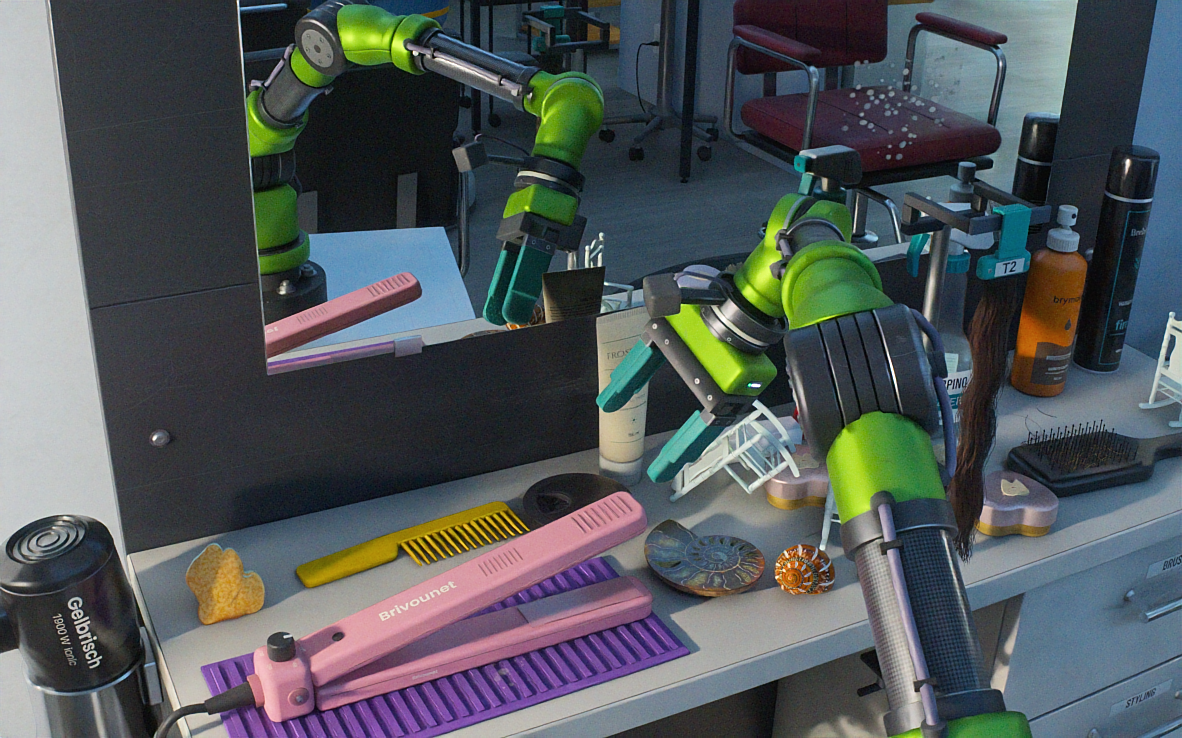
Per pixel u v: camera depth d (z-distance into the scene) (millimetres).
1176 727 1275
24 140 938
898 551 639
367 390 1120
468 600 922
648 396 1263
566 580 1053
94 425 1049
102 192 952
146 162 959
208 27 941
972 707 606
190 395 1048
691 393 1286
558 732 913
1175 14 1433
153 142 955
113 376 1012
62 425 1037
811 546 1052
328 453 1127
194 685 930
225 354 1048
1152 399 1346
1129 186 1333
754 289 1003
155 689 991
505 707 917
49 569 901
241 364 1058
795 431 1245
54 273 987
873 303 720
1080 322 1428
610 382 1097
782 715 1522
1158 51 1443
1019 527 1130
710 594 1031
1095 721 1265
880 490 656
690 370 1034
